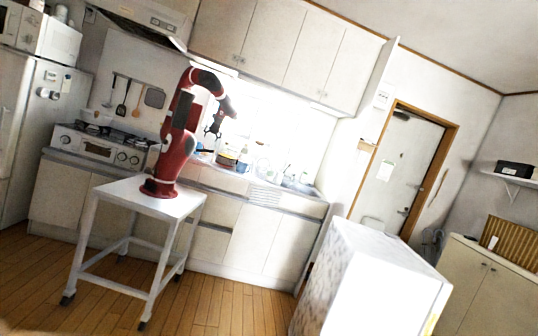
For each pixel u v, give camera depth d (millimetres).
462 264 2006
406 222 2689
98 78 1944
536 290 1529
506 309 1640
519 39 1649
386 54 1762
